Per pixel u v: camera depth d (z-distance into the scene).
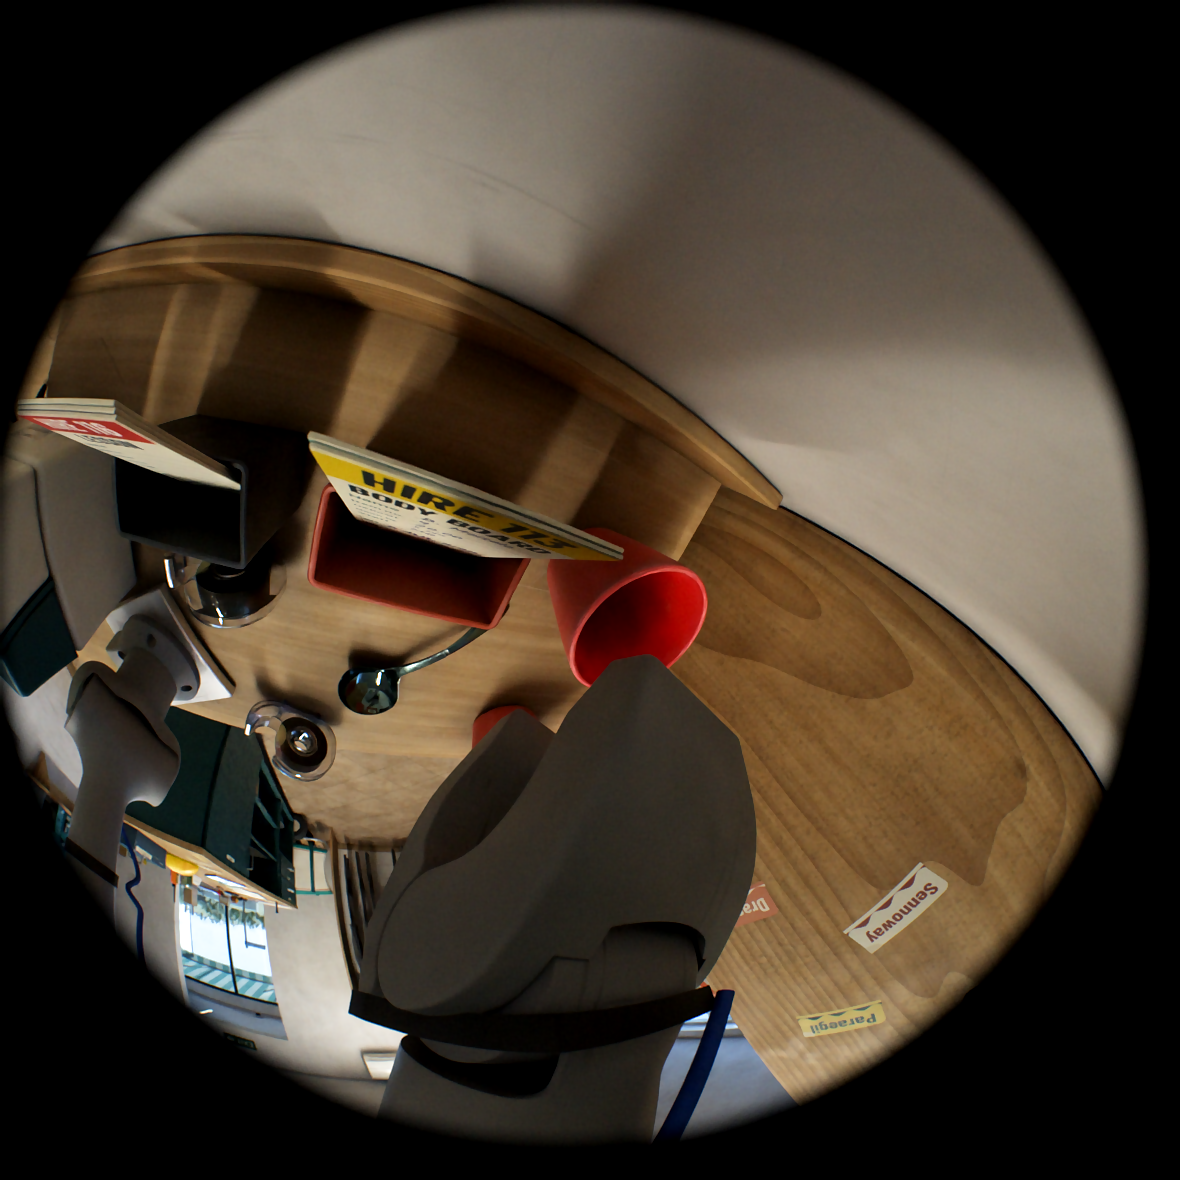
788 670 0.246
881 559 0.184
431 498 0.071
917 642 0.152
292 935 0.952
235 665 0.198
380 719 0.294
